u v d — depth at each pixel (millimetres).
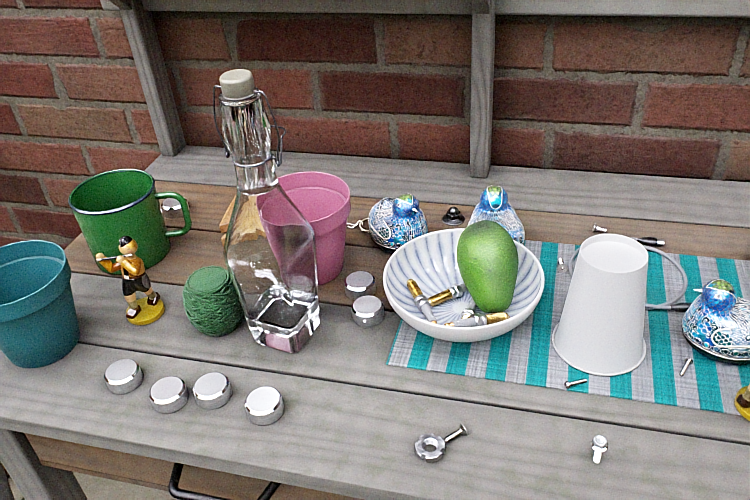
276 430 636
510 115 958
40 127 1198
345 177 995
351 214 916
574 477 573
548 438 606
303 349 719
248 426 642
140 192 880
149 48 990
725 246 803
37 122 1193
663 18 831
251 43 995
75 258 882
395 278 742
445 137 1004
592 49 875
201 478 722
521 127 964
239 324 757
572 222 864
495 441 608
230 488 719
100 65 1087
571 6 817
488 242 699
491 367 676
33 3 1051
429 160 1035
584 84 905
